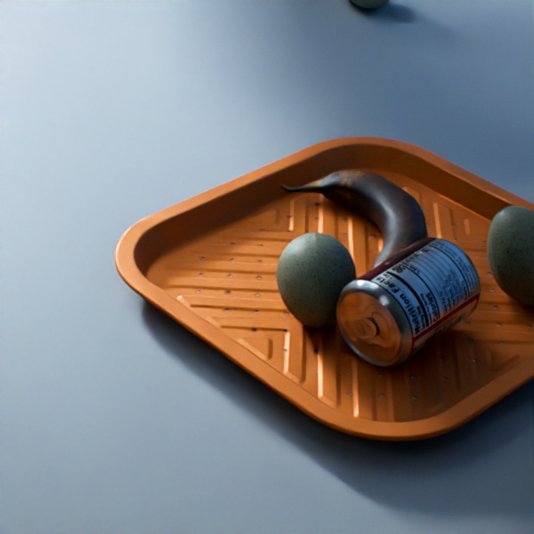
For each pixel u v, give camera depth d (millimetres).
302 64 1365
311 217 1124
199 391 933
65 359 957
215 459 877
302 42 1409
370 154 1192
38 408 912
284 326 995
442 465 880
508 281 1006
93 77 1324
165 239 1075
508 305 1030
